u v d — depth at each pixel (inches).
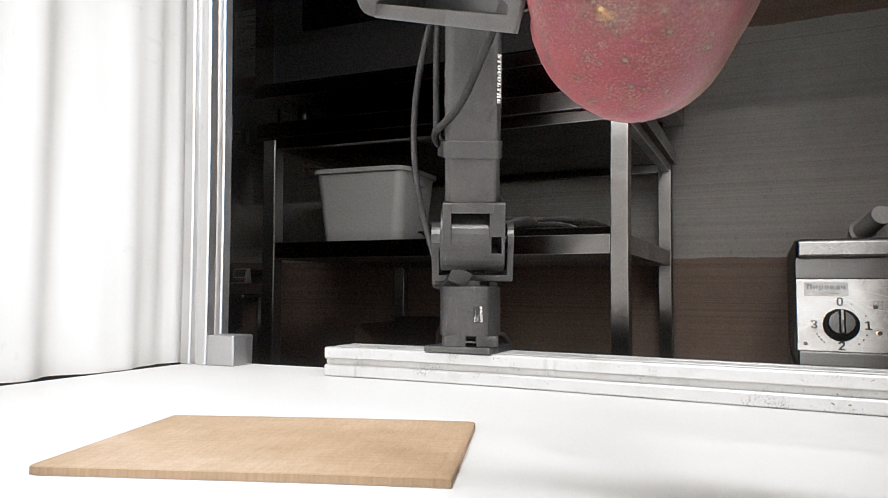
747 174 93.40
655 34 7.39
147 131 34.48
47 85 30.04
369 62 74.58
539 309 103.65
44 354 30.30
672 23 7.30
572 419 20.43
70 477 14.09
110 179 32.58
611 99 8.23
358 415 20.76
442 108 70.36
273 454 15.17
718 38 7.64
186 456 15.04
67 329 31.07
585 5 7.39
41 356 30.04
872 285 62.24
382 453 15.24
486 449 16.45
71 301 31.21
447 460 14.64
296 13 78.53
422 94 76.97
